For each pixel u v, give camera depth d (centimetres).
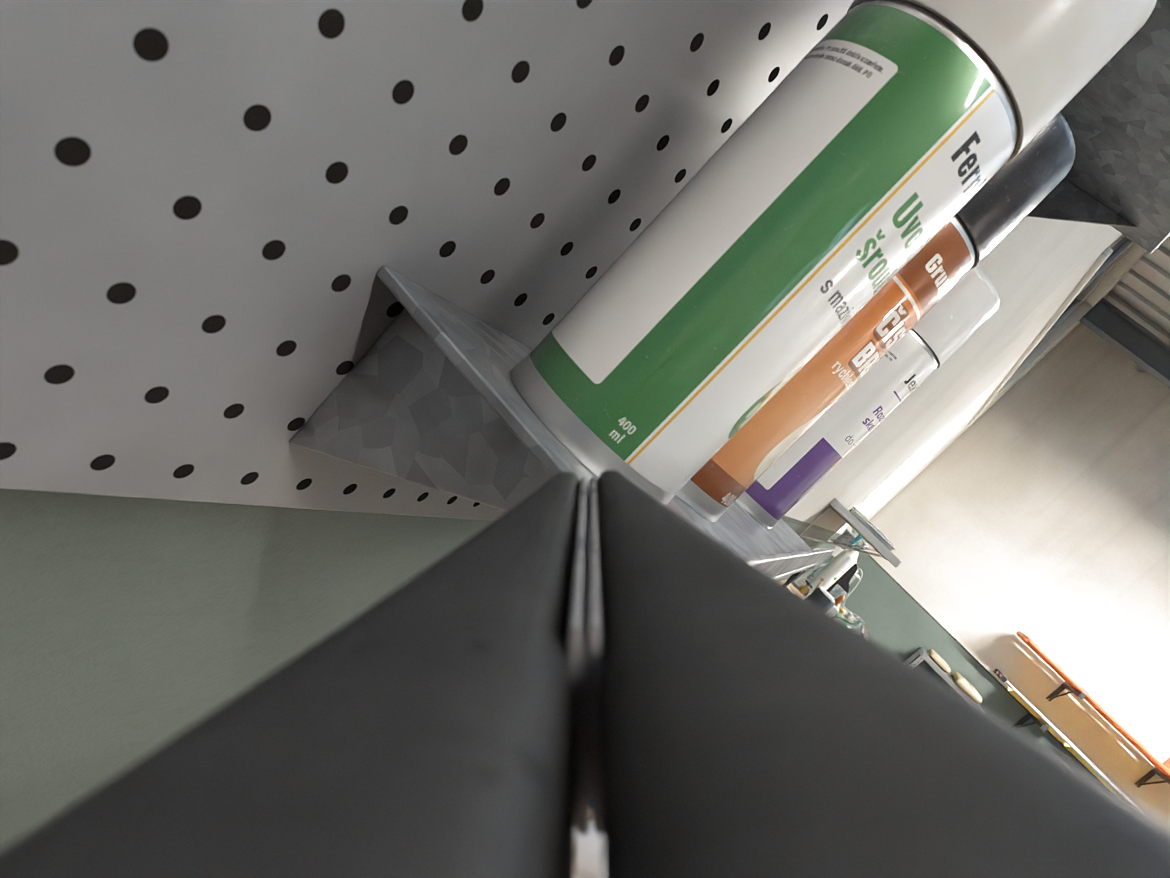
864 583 653.6
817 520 238.0
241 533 30.2
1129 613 578.3
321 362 22.4
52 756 32.8
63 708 30.7
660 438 20.3
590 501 9.0
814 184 18.8
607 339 20.2
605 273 21.9
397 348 23.0
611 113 23.0
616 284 20.8
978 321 43.4
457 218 21.8
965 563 626.4
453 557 6.8
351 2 15.1
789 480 44.9
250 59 14.5
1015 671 601.5
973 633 616.7
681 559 6.5
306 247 18.9
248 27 14.1
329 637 5.2
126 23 12.7
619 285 20.7
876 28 18.8
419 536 42.1
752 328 19.5
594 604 5.8
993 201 26.3
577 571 6.5
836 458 45.3
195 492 22.9
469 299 25.1
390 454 22.5
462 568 6.4
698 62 24.0
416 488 32.5
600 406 20.1
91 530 24.3
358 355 23.4
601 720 5.0
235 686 40.3
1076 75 19.0
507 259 24.9
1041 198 27.6
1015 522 616.9
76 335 16.3
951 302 42.4
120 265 15.9
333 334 21.9
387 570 42.6
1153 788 556.4
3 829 34.6
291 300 19.8
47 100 12.7
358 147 17.7
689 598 5.6
